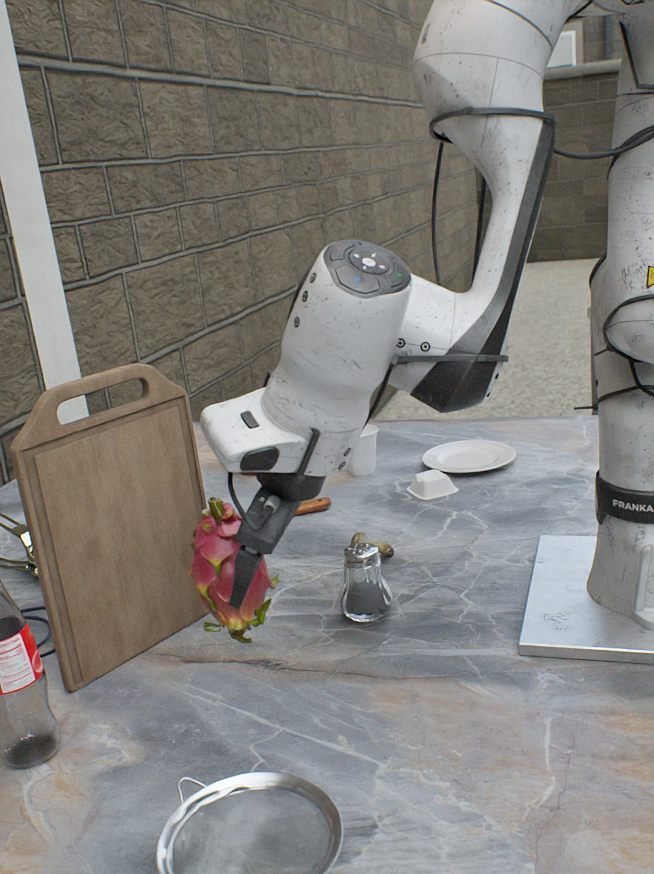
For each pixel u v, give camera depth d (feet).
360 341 2.132
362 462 4.885
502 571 3.648
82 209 7.555
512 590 3.485
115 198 8.046
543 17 2.294
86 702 3.055
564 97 32.006
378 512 4.397
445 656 3.085
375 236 16.440
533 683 2.875
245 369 10.772
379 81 16.788
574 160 32.592
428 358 2.368
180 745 2.765
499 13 2.258
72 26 7.437
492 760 2.538
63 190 7.301
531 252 34.120
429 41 2.342
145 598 3.309
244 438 2.258
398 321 2.170
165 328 8.905
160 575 3.351
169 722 2.889
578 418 5.493
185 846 2.222
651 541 3.002
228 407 2.348
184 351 9.285
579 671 2.911
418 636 3.231
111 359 7.965
